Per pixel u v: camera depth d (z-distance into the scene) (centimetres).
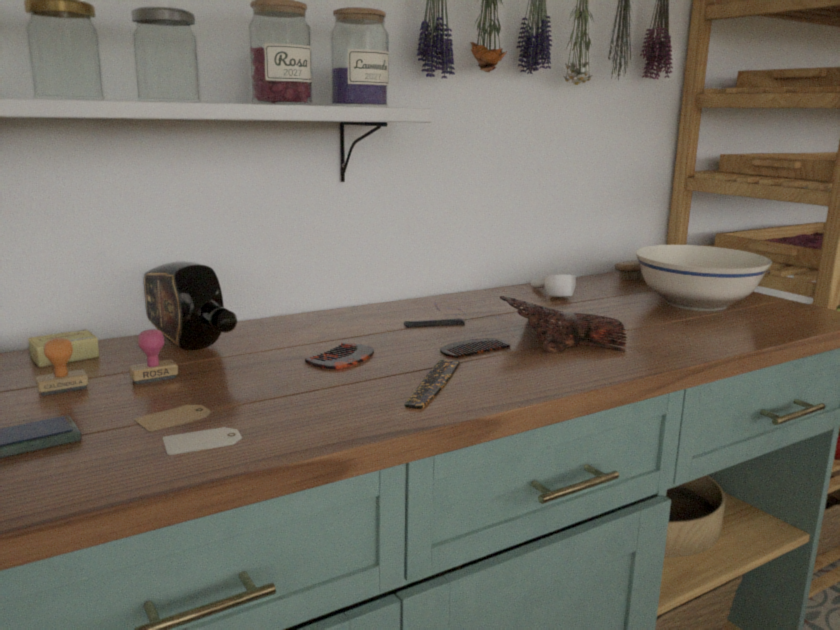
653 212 180.2
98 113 93.2
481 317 134.0
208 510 72.8
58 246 111.6
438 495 91.4
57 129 107.9
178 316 107.7
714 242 195.6
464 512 94.5
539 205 160.3
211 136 119.8
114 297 117.7
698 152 183.8
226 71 118.7
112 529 68.1
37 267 110.8
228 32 117.4
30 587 66.7
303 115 107.5
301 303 135.5
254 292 130.1
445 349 113.6
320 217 133.4
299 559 82.5
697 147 176.1
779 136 199.8
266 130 124.4
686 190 177.5
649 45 158.8
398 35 133.2
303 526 81.8
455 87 142.1
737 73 184.6
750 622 165.9
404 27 133.5
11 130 104.9
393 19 132.0
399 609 91.3
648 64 162.0
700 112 173.7
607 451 106.8
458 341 119.2
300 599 83.0
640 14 162.9
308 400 93.6
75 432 80.5
